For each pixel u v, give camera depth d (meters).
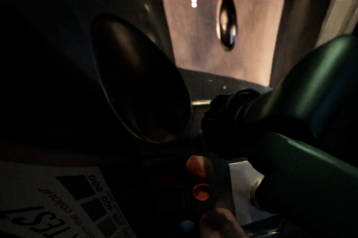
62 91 0.114
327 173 0.050
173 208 0.372
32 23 0.114
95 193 0.138
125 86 0.171
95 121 0.144
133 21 0.161
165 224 0.397
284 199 0.063
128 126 0.184
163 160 0.287
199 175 0.275
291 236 2.300
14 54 0.097
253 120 0.075
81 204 0.117
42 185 0.088
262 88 0.254
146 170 0.260
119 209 0.187
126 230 0.199
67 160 0.107
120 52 0.141
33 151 0.088
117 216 0.180
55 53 0.120
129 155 0.232
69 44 0.135
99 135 0.149
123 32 0.130
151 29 0.167
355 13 0.220
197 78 0.213
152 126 0.237
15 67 0.095
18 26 0.106
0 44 0.094
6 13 0.104
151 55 0.148
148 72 0.175
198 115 0.255
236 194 0.405
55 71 0.115
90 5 0.153
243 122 0.086
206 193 0.331
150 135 0.246
